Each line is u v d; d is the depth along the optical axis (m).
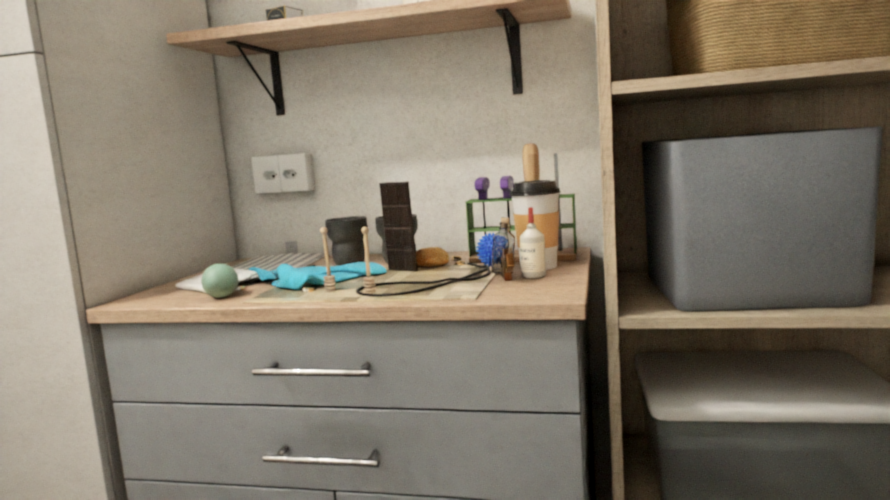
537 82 1.367
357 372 0.974
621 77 1.298
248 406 1.080
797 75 0.905
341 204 1.513
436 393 0.998
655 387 1.138
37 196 1.081
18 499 1.201
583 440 0.978
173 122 1.362
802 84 1.066
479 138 1.414
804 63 0.960
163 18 1.343
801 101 1.233
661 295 1.137
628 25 1.279
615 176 1.332
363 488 1.055
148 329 1.099
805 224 0.970
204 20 1.482
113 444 1.170
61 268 1.094
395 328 0.995
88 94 1.140
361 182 1.493
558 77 1.355
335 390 1.037
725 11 0.952
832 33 0.948
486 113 1.402
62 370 1.129
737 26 0.954
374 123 1.462
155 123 1.307
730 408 1.035
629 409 1.406
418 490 1.033
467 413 0.992
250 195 1.562
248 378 1.070
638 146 1.312
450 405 0.996
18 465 1.188
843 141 0.943
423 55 1.412
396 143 1.458
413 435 1.019
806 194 0.962
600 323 1.421
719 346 1.341
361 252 1.368
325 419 1.050
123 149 1.218
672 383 1.151
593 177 1.373
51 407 1.148
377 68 1.440
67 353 1.121
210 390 1.091
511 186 1.282
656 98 1.164
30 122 1.060
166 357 1.100
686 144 0.970
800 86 1.120
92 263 1.136
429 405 1.004
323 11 1.446
